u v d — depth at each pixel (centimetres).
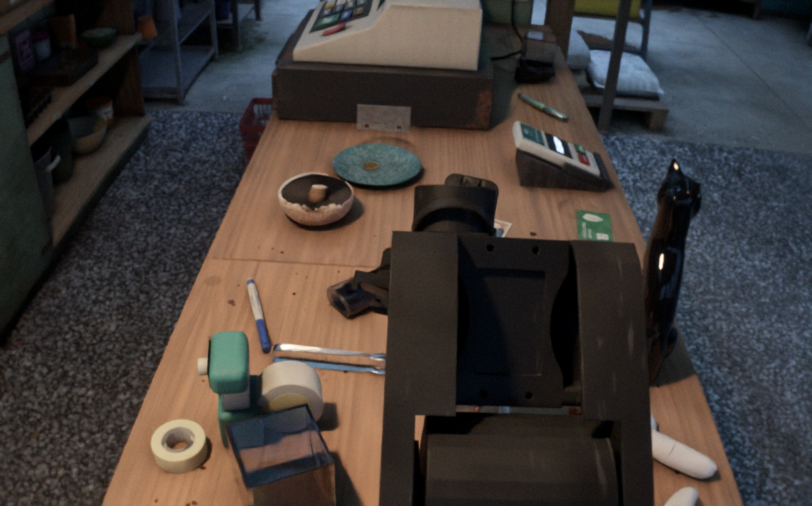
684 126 374.7
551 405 24.9
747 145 360.7
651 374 79.9
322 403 72.1
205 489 67.8
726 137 367.0
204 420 75.1
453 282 23.6
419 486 22.8
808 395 210.7
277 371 71.4
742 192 317.9
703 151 350.9
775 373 219.3
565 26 197.1
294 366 72.0
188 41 453.3
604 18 430.2
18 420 190.7
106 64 278.1
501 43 180.3
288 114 135.7
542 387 25.0
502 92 152.7
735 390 212.1
